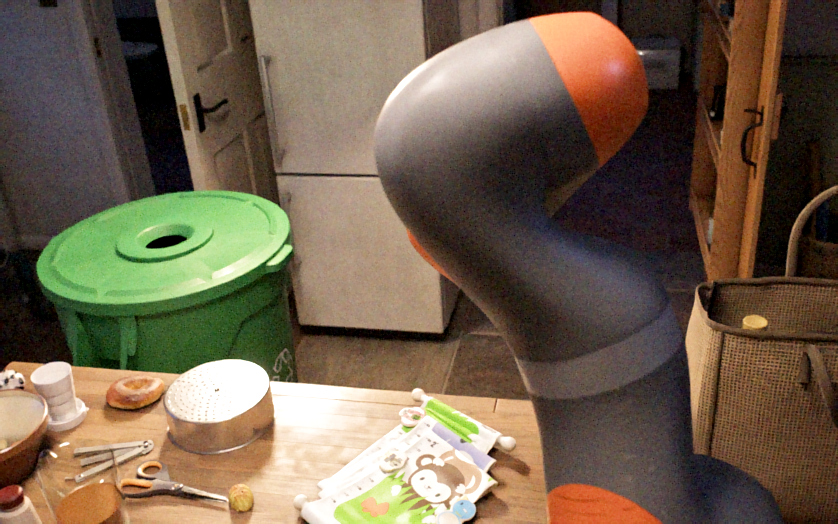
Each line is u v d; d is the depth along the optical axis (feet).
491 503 4.490
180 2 9.153
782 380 3.754
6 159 13.941
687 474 2.215
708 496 2.369
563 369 2.203
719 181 9.023
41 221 14.385
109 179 13.691
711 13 10.255
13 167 13.986
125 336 7.131
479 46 2.114
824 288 4.179
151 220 8.294
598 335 2.152
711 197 11.416
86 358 7.405
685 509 2.189
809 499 4.012
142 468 4.886
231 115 10.469
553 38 2.086
